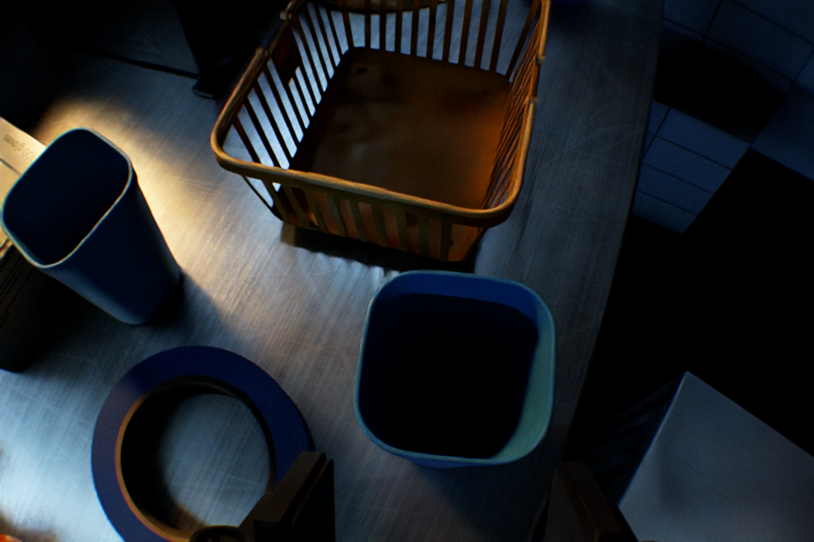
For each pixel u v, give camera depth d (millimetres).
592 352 285
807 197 1122
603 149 342
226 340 287
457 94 356
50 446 257
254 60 263
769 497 352
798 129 984
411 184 325
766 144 1072
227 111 249
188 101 361
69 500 244
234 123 254
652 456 375
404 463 260
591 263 307
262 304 296
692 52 882
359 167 330
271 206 322
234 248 311
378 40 383
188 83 369
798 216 1190
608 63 378
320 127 341
